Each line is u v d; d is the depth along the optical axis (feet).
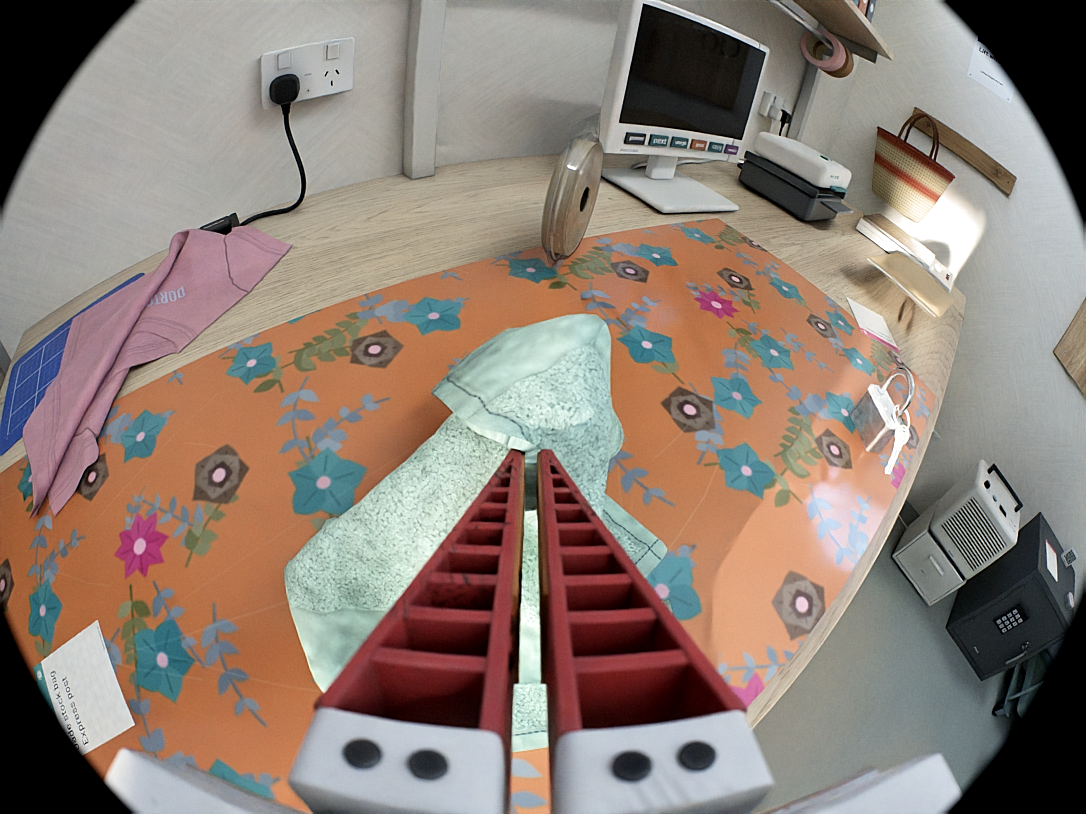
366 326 1.072
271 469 0.769
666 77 1.472
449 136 1.847
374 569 0.573
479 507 0.348
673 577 0.738
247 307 1.088
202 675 0.476
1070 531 2.158
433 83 1.469
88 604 0.461
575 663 0.175
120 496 0.637
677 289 1.371
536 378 0.541
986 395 3.270
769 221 2.083
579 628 0.206
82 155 0.751
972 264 2.973
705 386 1.079
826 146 3.857
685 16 1.245
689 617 0.687
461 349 1.054
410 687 0.172
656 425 0.972
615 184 1.997
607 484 0.856
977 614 2.878
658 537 0.790
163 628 0.503
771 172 2.229
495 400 0.532
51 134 0.568
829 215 2.360
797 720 2.817
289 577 0.545
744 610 0.700
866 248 2.295
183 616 0.533
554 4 1.515
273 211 1.476
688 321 1.258
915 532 3.785
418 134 1.620
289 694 0.506
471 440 0.548
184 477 0.711
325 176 1.629
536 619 0.530
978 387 3.355
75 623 0.420
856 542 0.811
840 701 2.899
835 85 3.092
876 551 0.801
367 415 0.891
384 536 0.544
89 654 0.396
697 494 0.862
